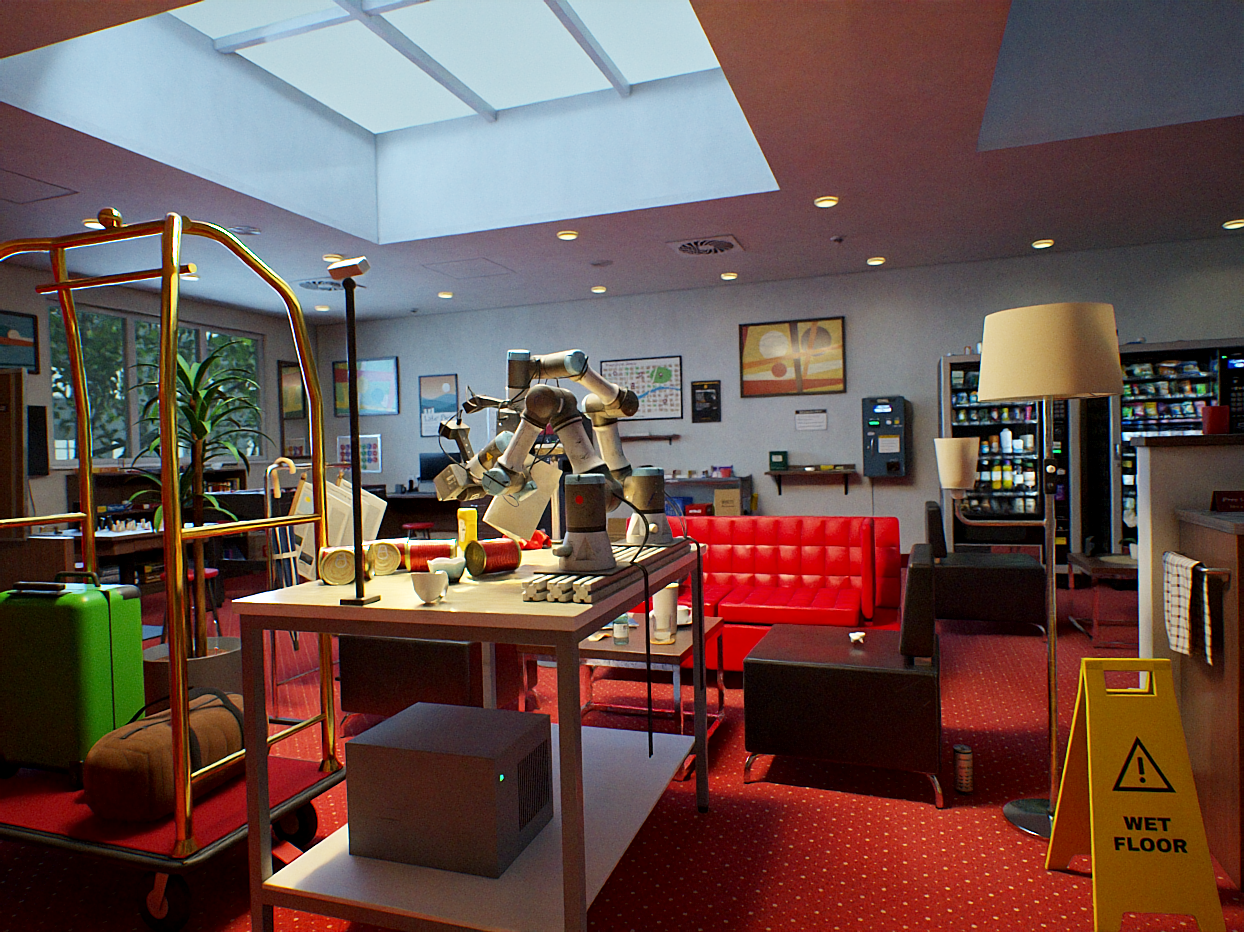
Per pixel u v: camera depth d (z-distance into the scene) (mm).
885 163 4547
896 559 3974
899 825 2381
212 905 2053
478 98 5364
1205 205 5554
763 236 6048
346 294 1634
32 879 2207
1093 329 2166
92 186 4565
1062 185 5029
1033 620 4499
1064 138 4261
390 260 6468
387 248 6094
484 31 4559
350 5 4124
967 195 5180
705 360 7899
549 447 2615
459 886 1690
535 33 4596
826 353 7487
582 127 5388
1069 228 6062
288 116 5110
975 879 2076
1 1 2732
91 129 3858
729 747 3039
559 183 5458
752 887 2067
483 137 5646
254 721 1719
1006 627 4866
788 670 2645
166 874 1904
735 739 3121
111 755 1973
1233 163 4709
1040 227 6010
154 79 4191
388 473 9213
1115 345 2208
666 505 7733
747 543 4247
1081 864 2134
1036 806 2435
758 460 7750
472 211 5694
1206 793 2198
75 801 2158
